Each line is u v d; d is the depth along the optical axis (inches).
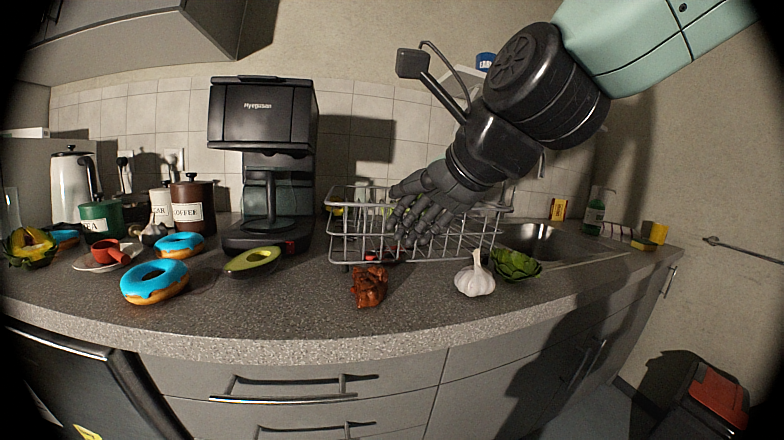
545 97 4.23
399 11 26.37
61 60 8.59
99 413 5.25
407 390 12.42
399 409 12.81
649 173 31.67
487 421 17.23
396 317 10.15
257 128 12.84
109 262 8.61
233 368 8.89
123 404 5.81
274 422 10.42
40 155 8.10
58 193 9.14
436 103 30.98
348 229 23.97
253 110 12.46
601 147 42.18
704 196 21.59
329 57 25.81
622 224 37.74
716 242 18.45
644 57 2.63
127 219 14.93
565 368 19.28
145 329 5.88
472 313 10.74
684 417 11.82
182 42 15.34
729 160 17.01
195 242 12.87
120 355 6.22
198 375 8.40
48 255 5.97
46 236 6.28
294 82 12.83
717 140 18.54
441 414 14.38
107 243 9.14
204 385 8.60
